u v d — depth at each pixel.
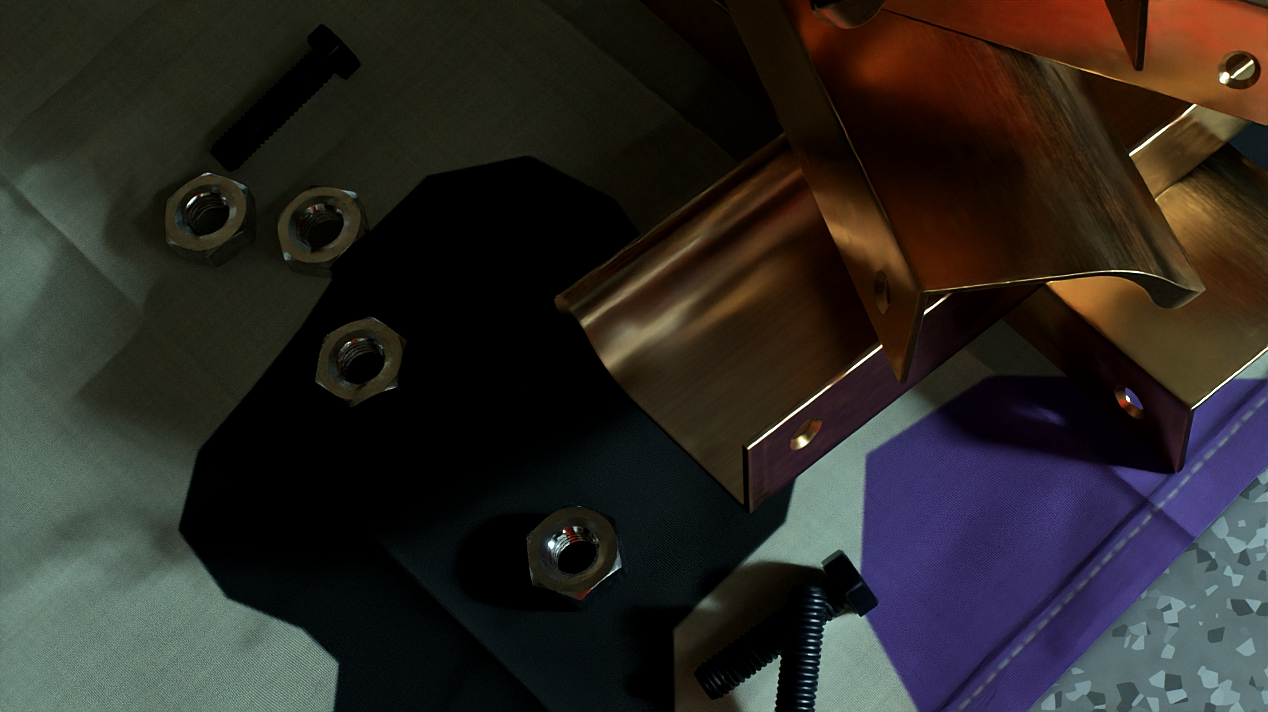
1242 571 0.443
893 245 0.409
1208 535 0.447
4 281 0.511
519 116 0.503
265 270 0.501
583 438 0.475
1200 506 0.448
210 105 0.517
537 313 0.486
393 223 0.499
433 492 0.476
